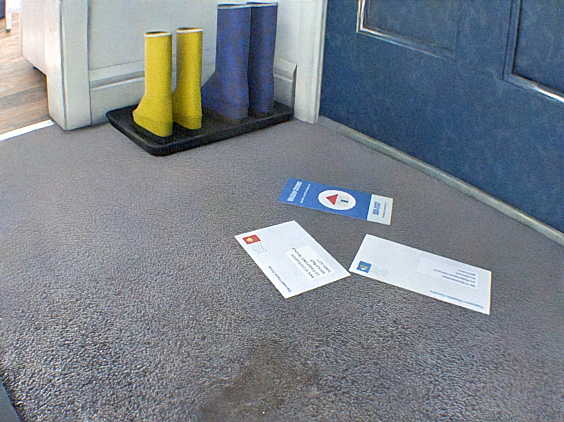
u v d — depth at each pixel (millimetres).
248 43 1125
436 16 957
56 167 950
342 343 601
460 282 722
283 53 1296
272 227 816
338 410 513
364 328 627
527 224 891
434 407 519
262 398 520
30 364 514
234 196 900
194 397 512
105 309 613
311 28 1181
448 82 957
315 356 580
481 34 873
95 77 1127
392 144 1102
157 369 539
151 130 1076
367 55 1095
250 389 529
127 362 542
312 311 649
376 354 588
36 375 502
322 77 1213
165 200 868
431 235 837
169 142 1065
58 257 696
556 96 790
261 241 778
